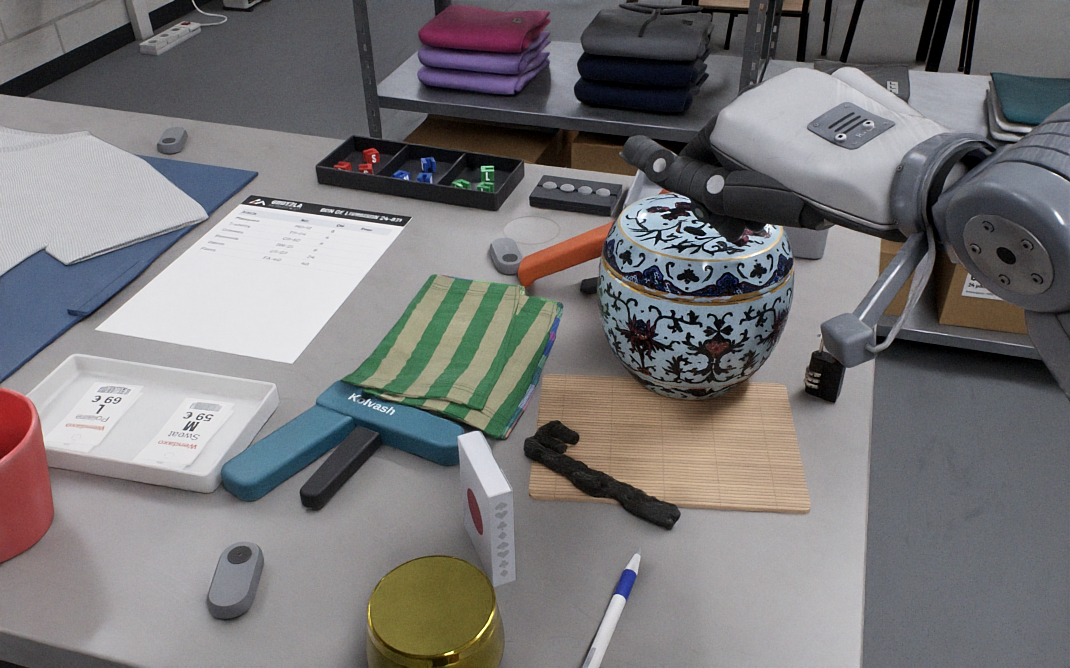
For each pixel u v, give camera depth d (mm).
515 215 1143
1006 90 2149
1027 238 456
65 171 1224
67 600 690
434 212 1151
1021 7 4560
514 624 666
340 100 3782
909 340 2452
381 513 752
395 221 1131
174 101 3778
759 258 768
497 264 1033
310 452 789
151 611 680
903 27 4376
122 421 841
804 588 689
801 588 689
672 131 2176
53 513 749
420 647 580
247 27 4491
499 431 817
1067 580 1832
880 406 2244
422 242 1093
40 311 977
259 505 761
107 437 825
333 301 994
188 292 1011
